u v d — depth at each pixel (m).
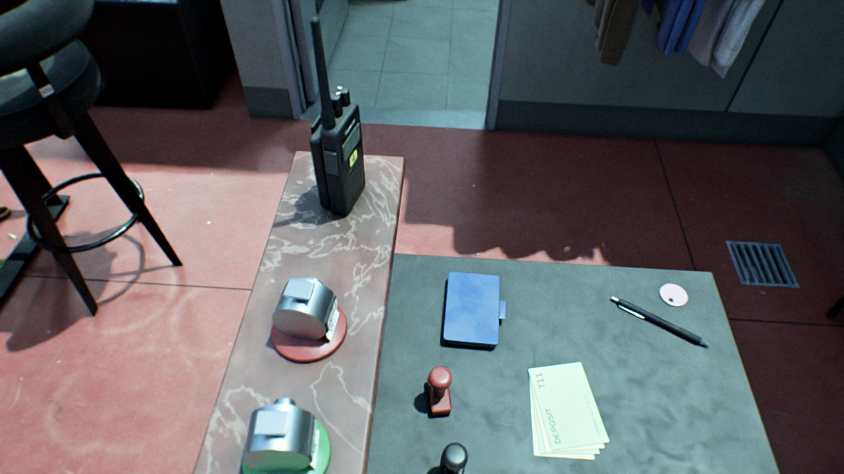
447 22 3.149
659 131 2.486
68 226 2.118
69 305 1.890
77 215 2.154
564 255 2.070
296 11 2.306
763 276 2.024
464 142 2.477
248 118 2.559
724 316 0.804
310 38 2.468
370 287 0.587
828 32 2.108
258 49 2.307
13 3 2.813
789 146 2.500
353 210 0.658
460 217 2.184
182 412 1.656
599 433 0.685
